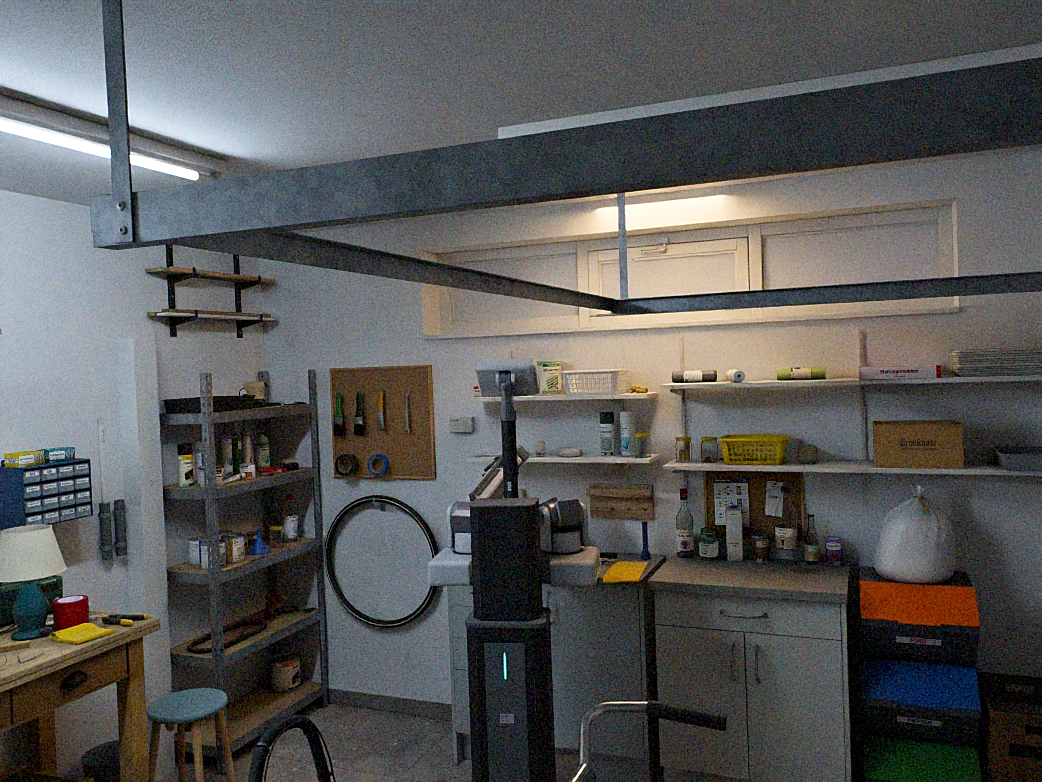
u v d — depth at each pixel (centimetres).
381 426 430.5
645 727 346.4
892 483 347.3
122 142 104.9
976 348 333.9
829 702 315.8
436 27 184.9
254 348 458.1
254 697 437.9
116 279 375.3
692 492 378.5
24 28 178.4
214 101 229.7
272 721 412.2
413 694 437.3
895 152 72.5
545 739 282.9
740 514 361.6
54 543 299.3
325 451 452.2
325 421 451.4
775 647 322.4
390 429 433.8
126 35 183.7
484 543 283.8
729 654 329.1
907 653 322.1
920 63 218.6
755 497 367.3
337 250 157.5
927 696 310.7
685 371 367.1
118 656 301.5
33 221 338.9
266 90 222.2
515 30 188.2
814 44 203.9
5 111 219.3
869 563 351.8
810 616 317.2
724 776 338.2
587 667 354.7
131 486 374.2
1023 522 330.2
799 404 359.8
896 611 313.9
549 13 179.8
